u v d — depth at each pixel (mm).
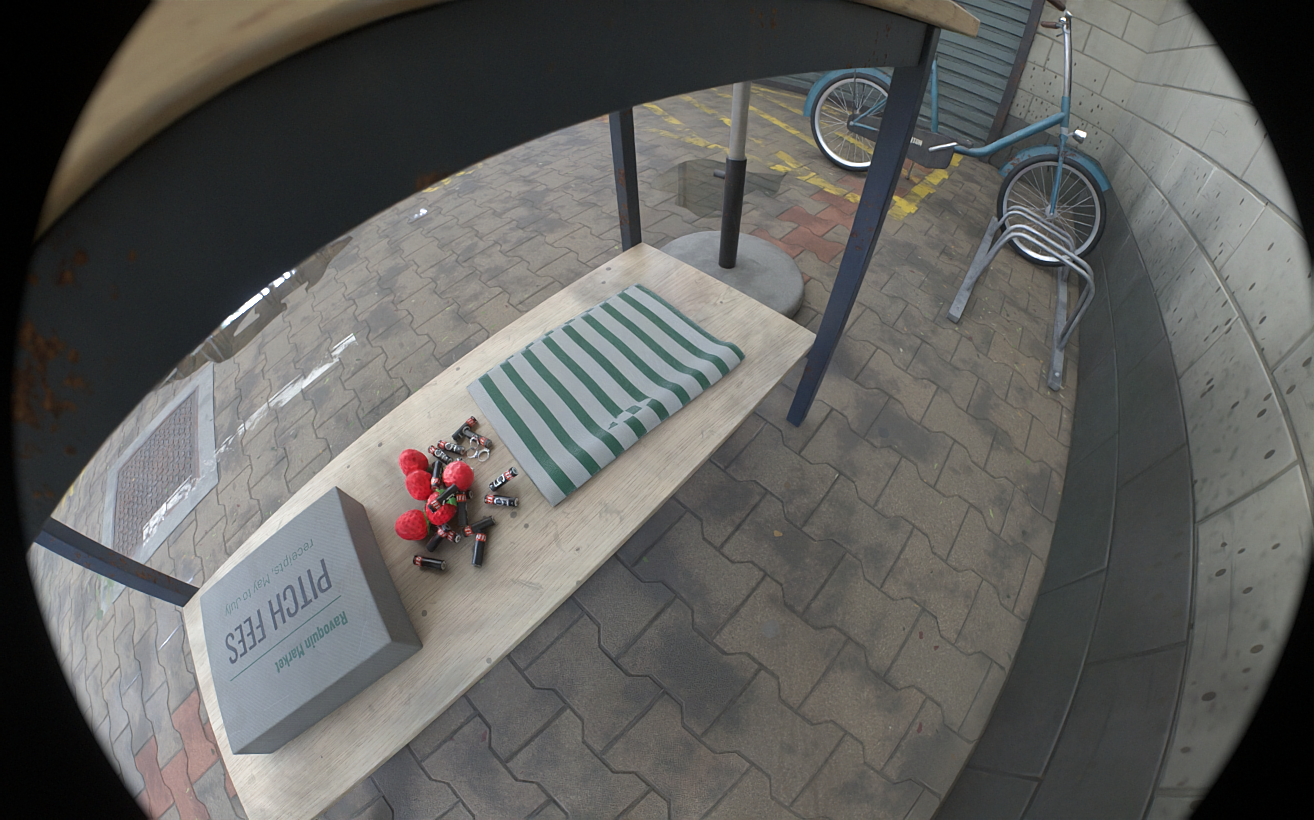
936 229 1462
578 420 626
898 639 630
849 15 184
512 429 619
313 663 341
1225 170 358
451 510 517
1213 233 410
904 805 452
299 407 970
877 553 730
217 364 1117
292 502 541
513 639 446
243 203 61
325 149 71
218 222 58
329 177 76
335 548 430
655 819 476
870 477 827
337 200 81
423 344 1093
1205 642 199
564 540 522
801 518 781
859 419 914
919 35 270
